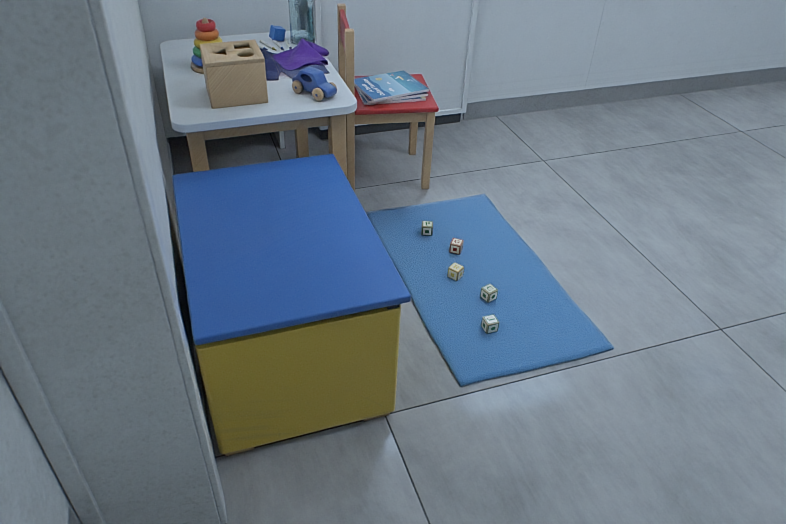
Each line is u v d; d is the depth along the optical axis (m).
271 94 1.616
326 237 1.303
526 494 1.251
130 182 0.710
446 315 1.644
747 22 2.731
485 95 2.527
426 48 2.314
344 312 1.138
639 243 1.936
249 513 1.202
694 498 1.254
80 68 0.621
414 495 1.243
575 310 1.673
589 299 1.723
